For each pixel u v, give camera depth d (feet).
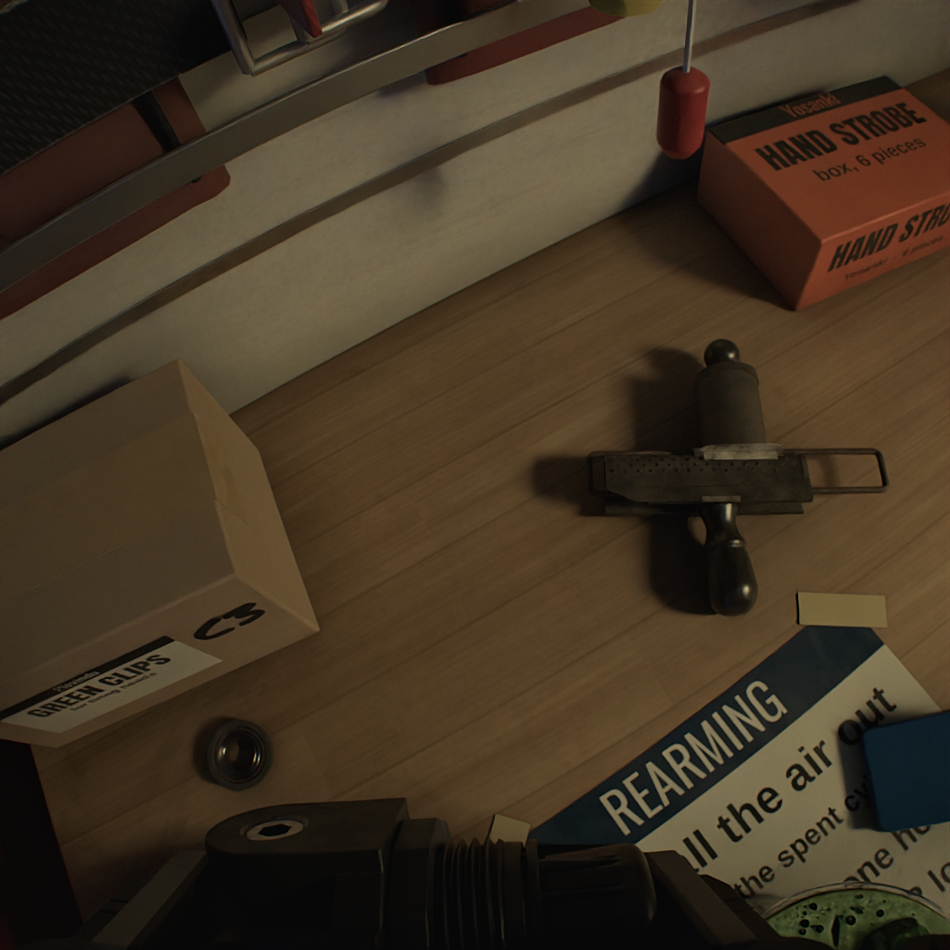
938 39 1.427
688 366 1.246
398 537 1.176
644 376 1.249
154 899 0.281
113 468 0.940
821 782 0.911
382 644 1.098
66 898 1.294
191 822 1.007
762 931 0.279
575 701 1.018
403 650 1.089
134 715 1.096
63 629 0.841
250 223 1.016
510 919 0.283
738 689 0.989
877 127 1.204
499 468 1.207
